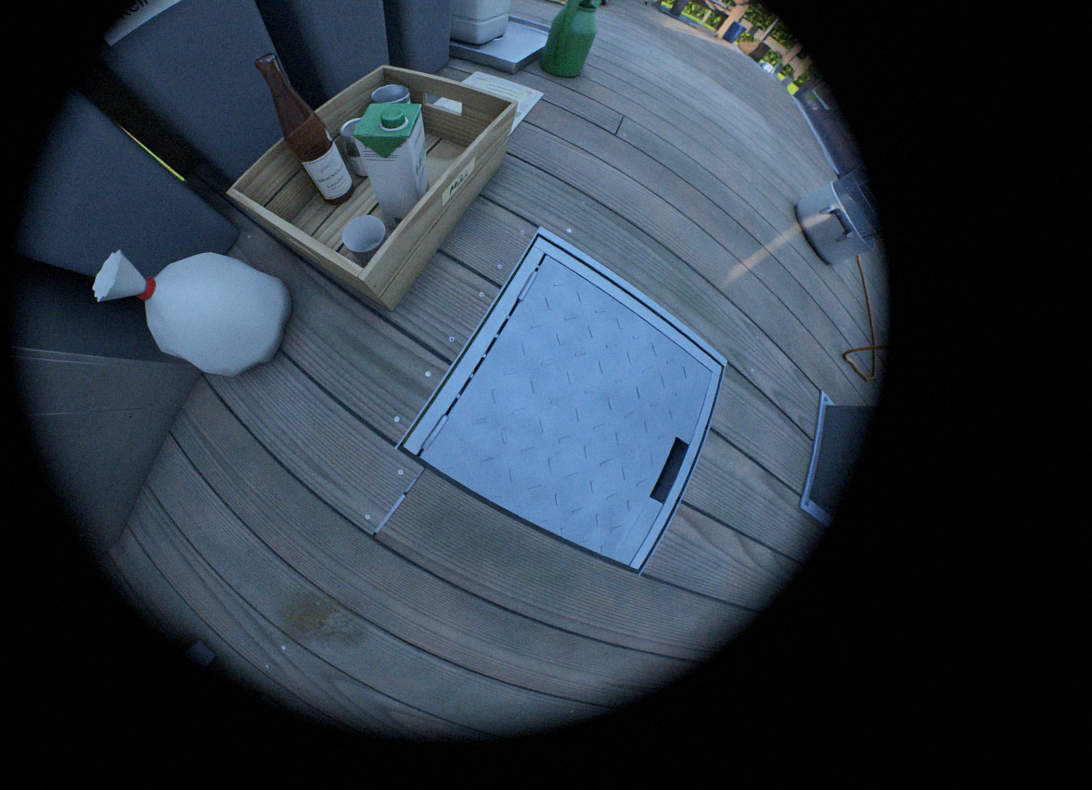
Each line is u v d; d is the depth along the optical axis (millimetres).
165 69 151
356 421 323
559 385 342
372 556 265
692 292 382
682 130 542
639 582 239
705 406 324
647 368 346
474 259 393
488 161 369
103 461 187
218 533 257
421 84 362
